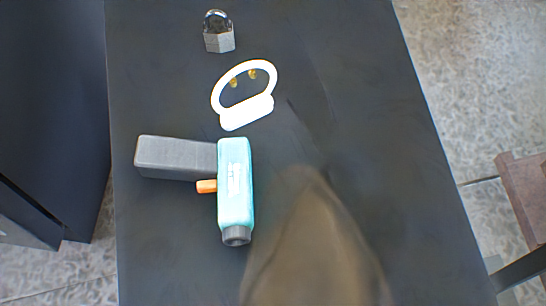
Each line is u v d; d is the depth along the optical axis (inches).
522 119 55.45
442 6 61.96
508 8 61.83
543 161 51.21
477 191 51.98
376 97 22.68
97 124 47.88
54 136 39.87
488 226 50.45
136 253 19.76
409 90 22.83
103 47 47.51
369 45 23.86
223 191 19.20
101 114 48.58
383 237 20.00
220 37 22.69
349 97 22.69
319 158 21.43
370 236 20.02
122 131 21.98
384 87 22.90
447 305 18.94
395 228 20.16
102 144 49.54
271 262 19.59
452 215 20.39
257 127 22.06
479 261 19.62
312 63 23.46
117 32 24.19
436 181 20.99
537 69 58.15
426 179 21.03
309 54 23.67
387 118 22.23
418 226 20.19
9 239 41.03
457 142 54.29
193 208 20.51
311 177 21.07
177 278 19.35
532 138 54.49
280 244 19.88
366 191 20.81
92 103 46.30
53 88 38.94
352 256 19.69
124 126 22.09
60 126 40.68
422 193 20.77
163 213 20.43
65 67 40.52
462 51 59.19
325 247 19.83
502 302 47.18
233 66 23.40
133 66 23.39
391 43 23.91
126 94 22.76
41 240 39.60
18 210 35.78
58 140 40.59
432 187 20.88
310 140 21.79
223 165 19.65
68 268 48.77
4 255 49.31
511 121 55.34
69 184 43.33
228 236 18.68
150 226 20.21
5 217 34.36
